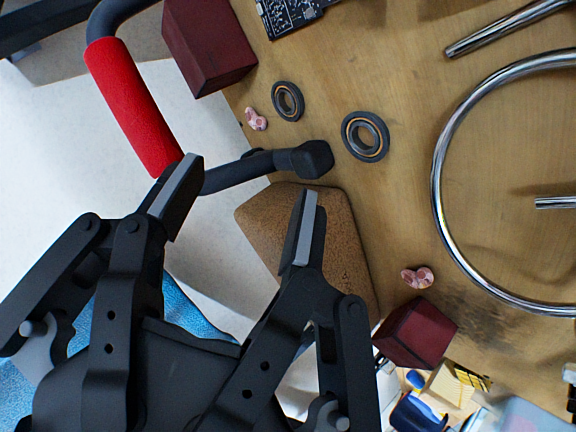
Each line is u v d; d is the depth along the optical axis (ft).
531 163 0.195
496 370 0.441
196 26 0.388
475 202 0.301
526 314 0.295
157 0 0.361
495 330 0.386
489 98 0.199
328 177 0.608
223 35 0.429
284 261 0.279
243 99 0.686
